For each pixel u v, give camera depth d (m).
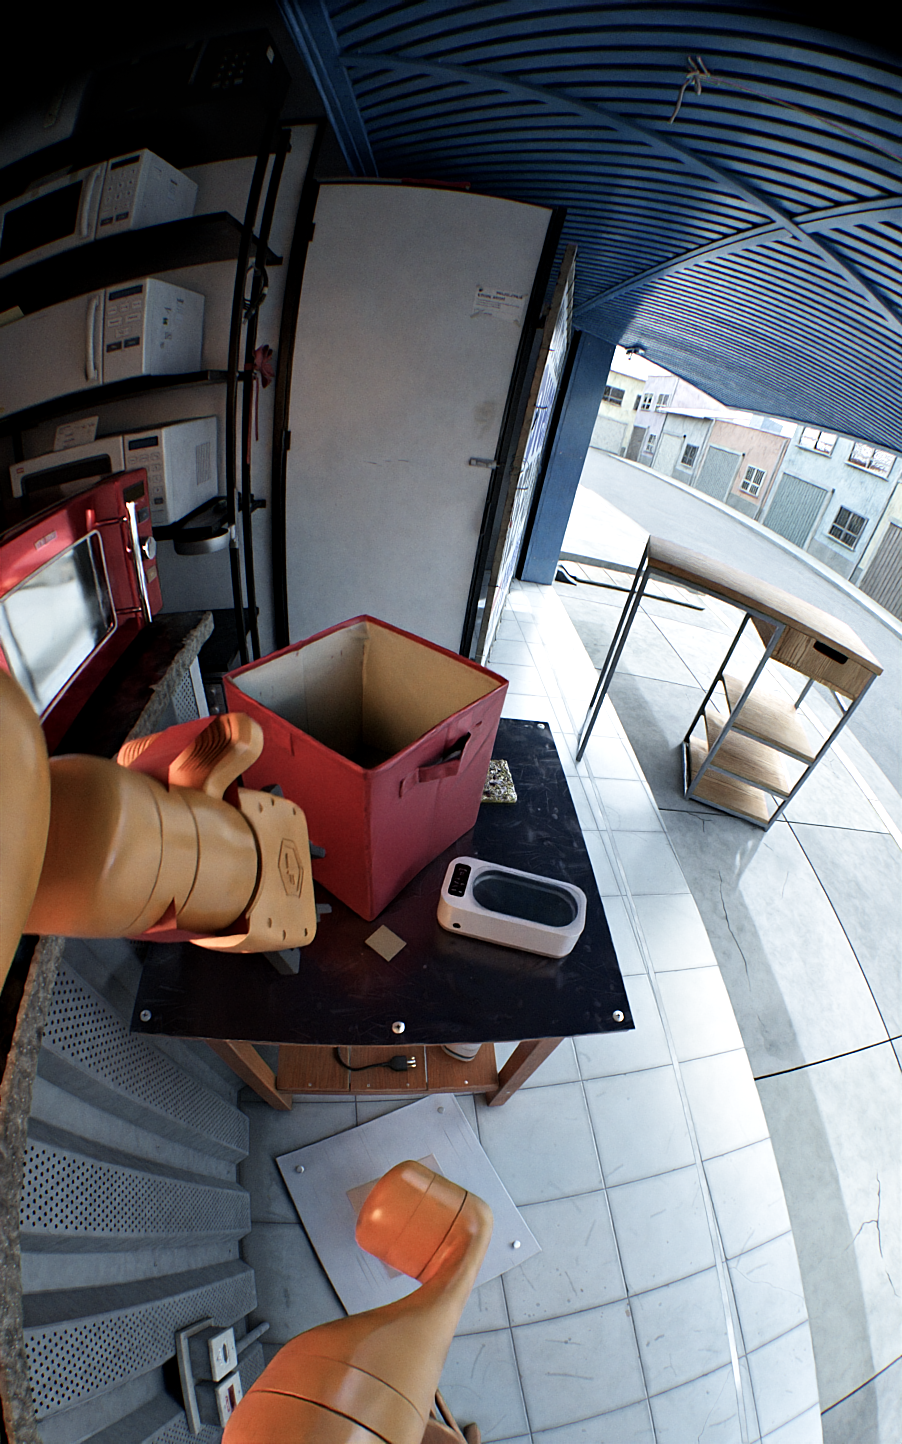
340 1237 0.945
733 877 1.995
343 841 0.581
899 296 0.407
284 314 0.825
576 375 2.419
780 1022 1.580
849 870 2.227
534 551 3.543
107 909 0.136
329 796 0.536
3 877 0.073
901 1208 1.143
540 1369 0.810
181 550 1.012
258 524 1.401
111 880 0.133
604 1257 1.026
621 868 1.893
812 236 0.374
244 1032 0.552
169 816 0.165
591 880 0.823
